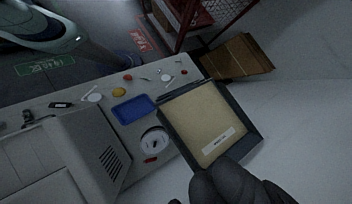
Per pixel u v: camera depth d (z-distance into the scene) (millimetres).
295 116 400
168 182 338
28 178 231
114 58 802
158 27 1255
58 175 214
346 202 178
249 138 339
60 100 372
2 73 853
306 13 490
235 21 791
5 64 871
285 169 253
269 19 626
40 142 250
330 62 516
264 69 771
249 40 785
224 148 324
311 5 464
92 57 617
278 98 564
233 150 318
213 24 886
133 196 337
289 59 658
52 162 247
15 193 206
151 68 491
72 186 216
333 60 503
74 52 506
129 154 376
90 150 262
